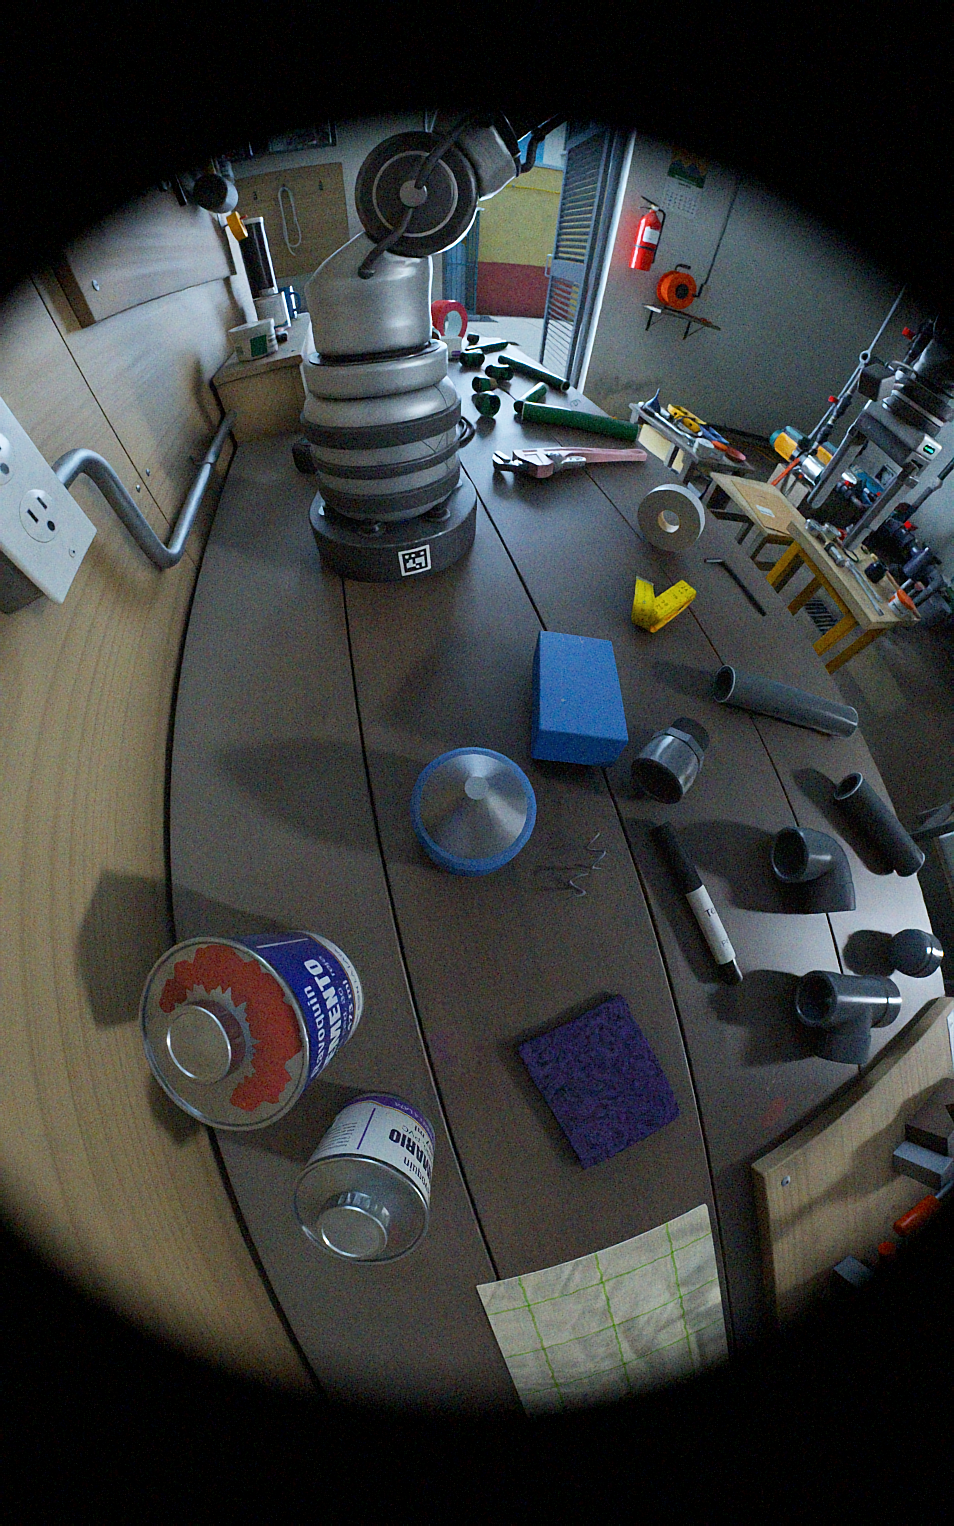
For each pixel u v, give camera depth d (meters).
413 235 0.113
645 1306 0.122
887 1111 0.154
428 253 0.125
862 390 0.152
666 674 0.319
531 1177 0.177
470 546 0.368
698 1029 0.213
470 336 0.737
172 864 0.247
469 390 0.569
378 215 0.100
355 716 0.295
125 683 0.240
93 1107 0.111
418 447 0.246
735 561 0.393
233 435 0.491
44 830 0.146
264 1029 0.127
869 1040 0.162
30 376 0.103
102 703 0.211
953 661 1.609
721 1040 0.209
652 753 0.249
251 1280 0.125
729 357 1.781
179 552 0.288
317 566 0.359
